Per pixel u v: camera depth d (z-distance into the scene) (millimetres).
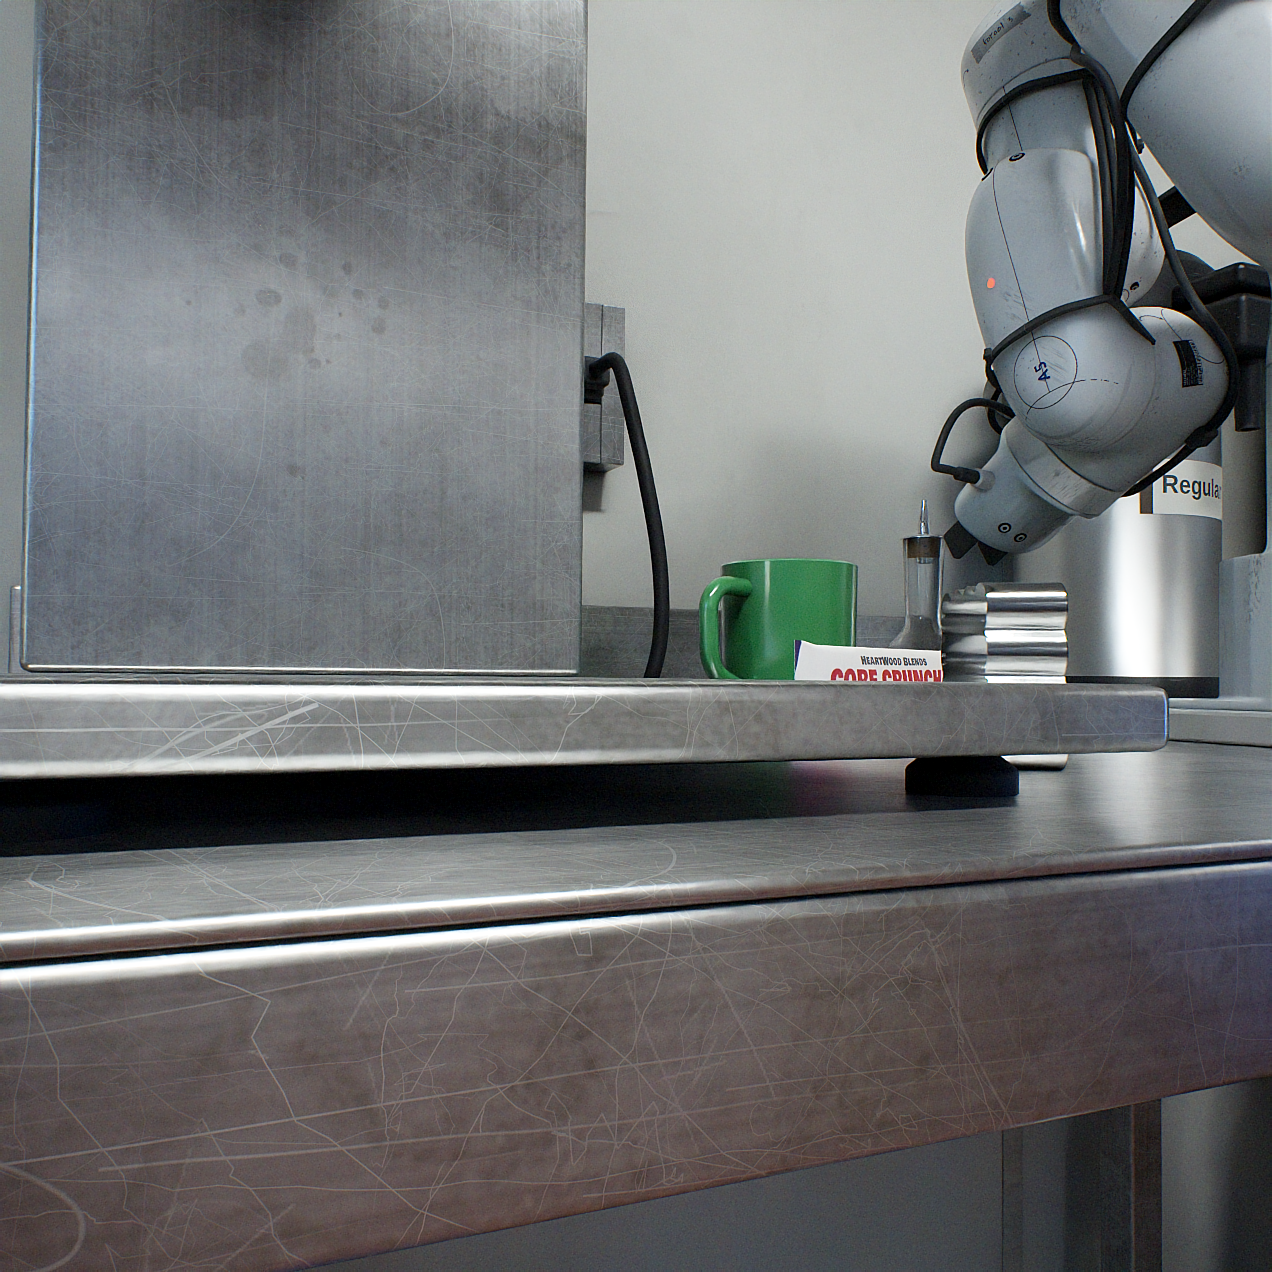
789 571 639
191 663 532
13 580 692
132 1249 130
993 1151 992
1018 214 602
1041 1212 1012
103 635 517
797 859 179
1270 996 209
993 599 356
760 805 255
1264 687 534
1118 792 292
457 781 305
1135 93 513
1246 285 776
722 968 162
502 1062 149
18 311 696
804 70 935
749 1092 164
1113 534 827
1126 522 824
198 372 536
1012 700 246
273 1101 137
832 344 941
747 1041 164
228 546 540
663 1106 158
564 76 616
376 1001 142
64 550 511
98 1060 129
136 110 527
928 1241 961
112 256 522
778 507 916
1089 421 583
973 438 1000
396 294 576
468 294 591
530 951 151
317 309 559
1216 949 203
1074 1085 189
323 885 154
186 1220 133
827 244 941
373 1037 142
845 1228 927
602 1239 840
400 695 192
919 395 977
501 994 149
